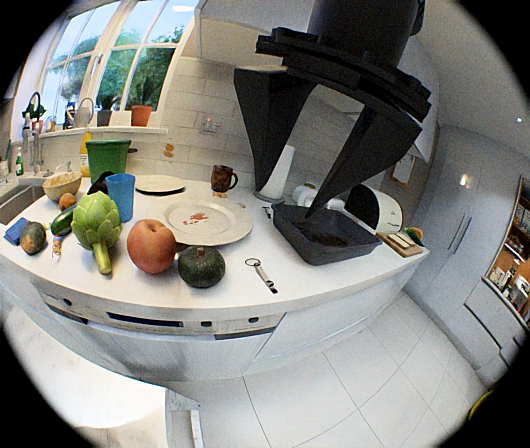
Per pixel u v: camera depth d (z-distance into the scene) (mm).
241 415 412
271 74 54
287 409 476
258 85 60
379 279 382
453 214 1128
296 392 587
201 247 231
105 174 323
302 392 587
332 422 366
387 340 957
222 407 435
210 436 246
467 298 728
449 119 948
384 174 1094
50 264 96
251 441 261
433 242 1376
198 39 296
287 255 358
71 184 223
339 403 492
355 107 606
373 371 689
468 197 917
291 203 735
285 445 243
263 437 292
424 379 447
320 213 576
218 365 383
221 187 604
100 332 174
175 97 490
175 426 236
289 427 360
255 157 94
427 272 1384
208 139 623
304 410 468
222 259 232
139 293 166
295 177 842
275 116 77
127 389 77
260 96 64
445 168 1213
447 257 1149
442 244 1246
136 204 365
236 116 614
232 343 308
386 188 1180
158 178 564
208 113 571
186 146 603
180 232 298
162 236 197
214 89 529
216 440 231
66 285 99
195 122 570
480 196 746
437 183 1348
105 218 170
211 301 203
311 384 641
